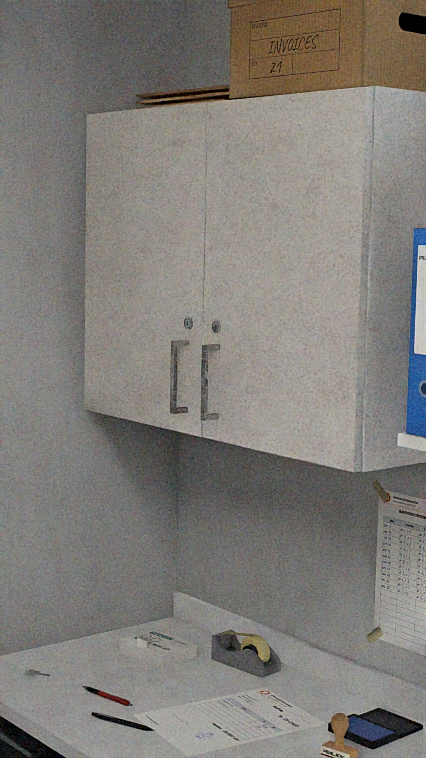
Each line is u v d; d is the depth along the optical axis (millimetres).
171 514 2891
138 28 2683
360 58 1978
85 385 2620
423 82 2077
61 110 2585
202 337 2302
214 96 2293
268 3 2126
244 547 2720
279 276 2125
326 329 2044
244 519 2714
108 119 2491
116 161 2479
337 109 1991
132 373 2483
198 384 2319
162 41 2726
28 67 2525
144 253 2425
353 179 1974
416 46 2056
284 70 2109
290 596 2613
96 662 2601
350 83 1998
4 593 2629
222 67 2672
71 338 2664
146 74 2709
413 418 1920
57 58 2565
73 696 2411
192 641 2745
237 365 2228
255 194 2159
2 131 2504
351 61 1993
